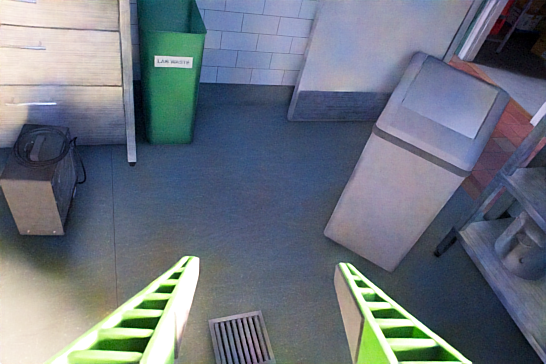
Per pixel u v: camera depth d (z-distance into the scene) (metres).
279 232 1.749
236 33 2.073
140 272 1.467
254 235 1.706
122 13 1.326
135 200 1.696
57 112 1.495
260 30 2.101
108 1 1.265
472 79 1.276
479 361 1.518
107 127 1.611
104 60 1.405
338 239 1.747
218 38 2.065
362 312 0.106
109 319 0.093
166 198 1.741
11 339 1.207
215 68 2.187
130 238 1.559
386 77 2.334
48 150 1.384
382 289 1.658
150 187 1.765
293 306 1.510
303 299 1.541
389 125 1.325
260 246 1.672
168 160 1.909
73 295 1.349
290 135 2.272
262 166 2.031
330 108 2.381
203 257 1.572
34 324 1.252
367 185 1.506
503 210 2.014
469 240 1.691
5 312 1.257
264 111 2.383
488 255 1.653
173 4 1.838
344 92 2.321
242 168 1.987
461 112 1.279
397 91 1.326
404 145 1.332
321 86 2.239
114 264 1.466
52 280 1.368
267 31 2.117
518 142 2.837
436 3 2.056
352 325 0.112
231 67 2.214
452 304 1.684
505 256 1.613
